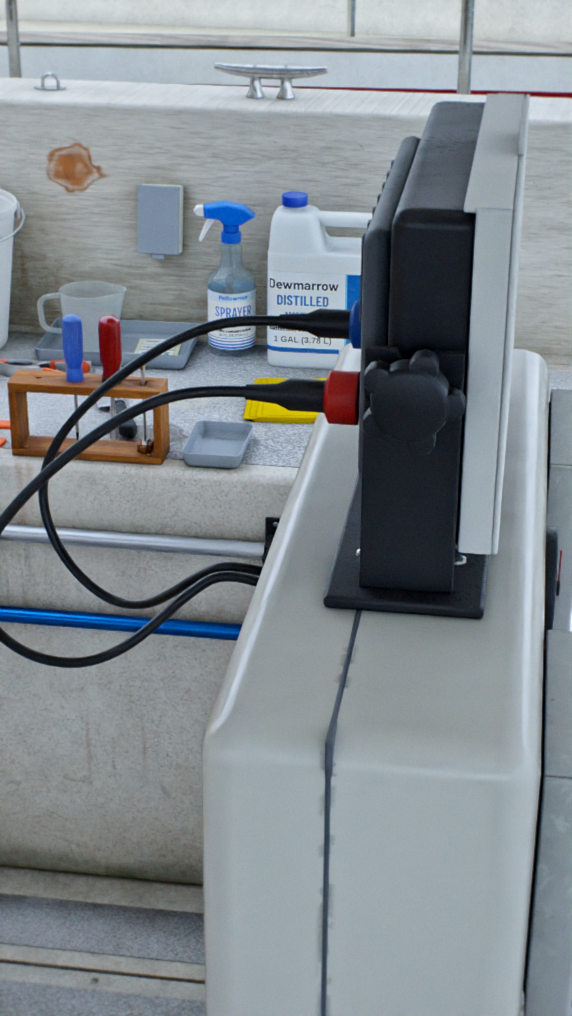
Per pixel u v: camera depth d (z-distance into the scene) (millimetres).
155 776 2685
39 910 2709
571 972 674
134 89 3019
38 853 2784
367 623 702
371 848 637
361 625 700
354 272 2759
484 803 621
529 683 667
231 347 2879
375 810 629
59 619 2549
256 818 639
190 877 2760
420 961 656
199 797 2690
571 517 918
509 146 743
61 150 2943
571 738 662
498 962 653
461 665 671
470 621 704
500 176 693
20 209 2982
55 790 2725
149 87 3036
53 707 2658
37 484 781
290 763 628
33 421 2616
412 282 665
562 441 936
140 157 2928
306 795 631
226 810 640
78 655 2610
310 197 2904
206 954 679
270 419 2620
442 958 654
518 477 840
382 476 695
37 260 3002
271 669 667
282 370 2831
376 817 631
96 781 2706
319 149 2881
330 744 620
